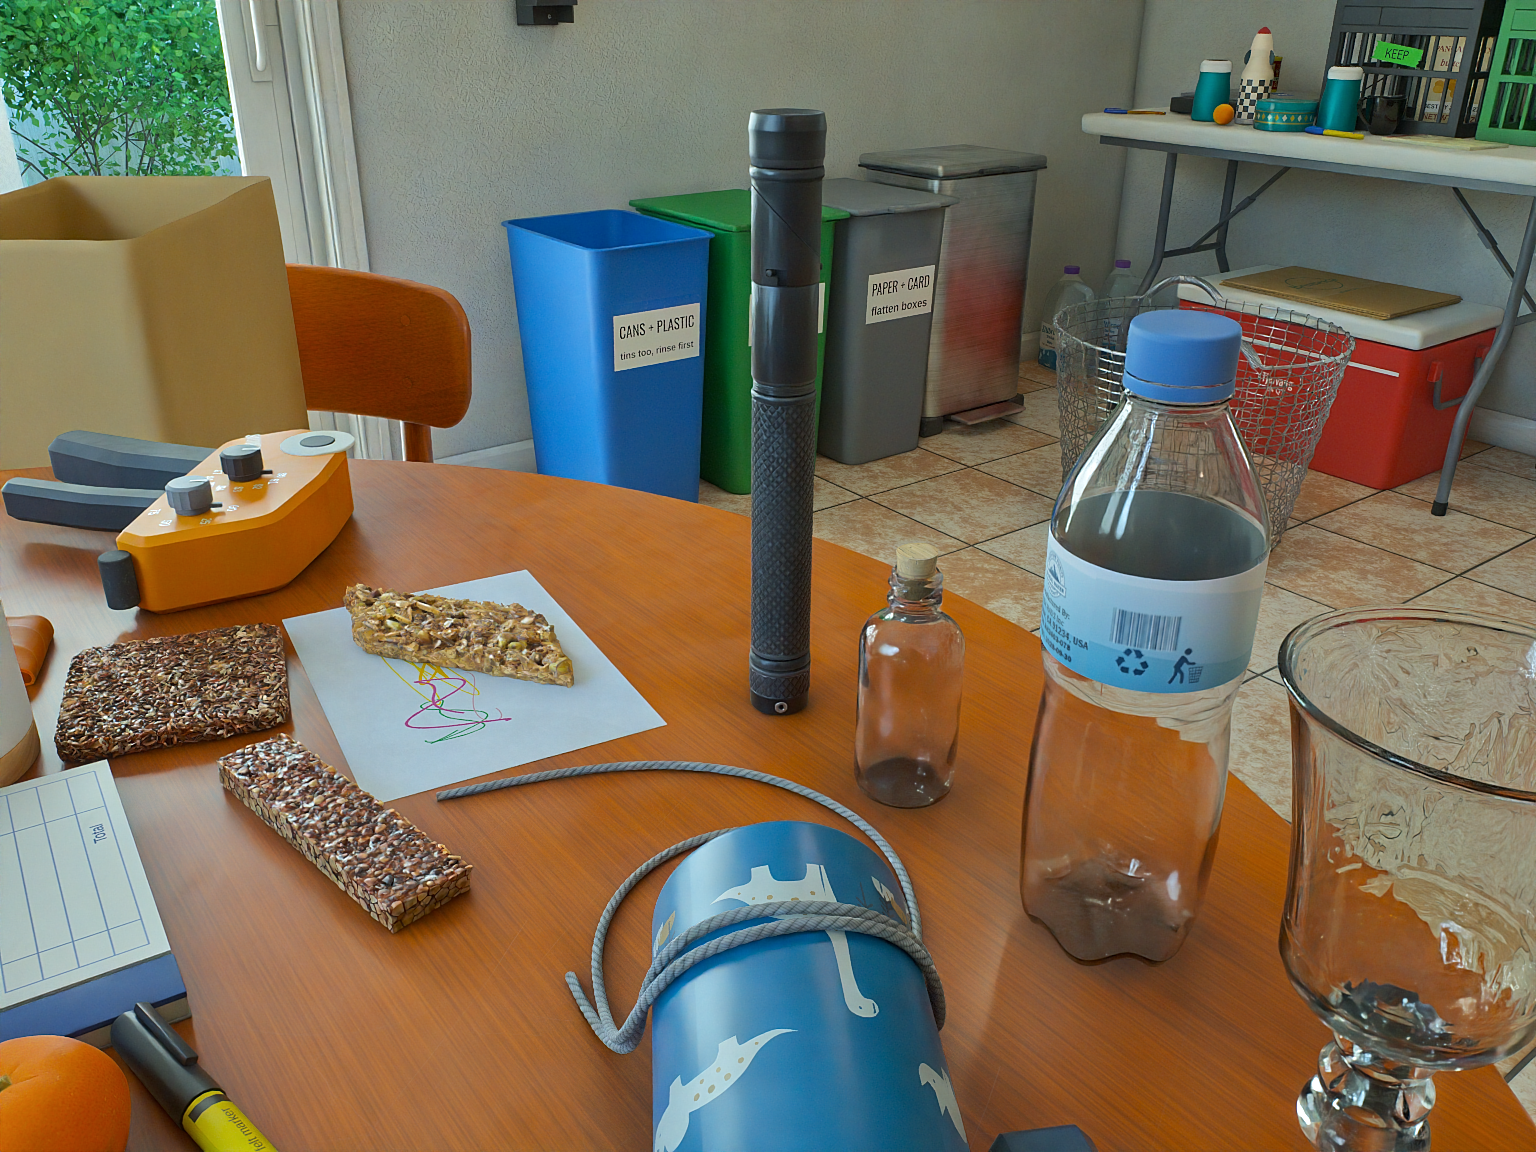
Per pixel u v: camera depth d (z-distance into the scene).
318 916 0.433
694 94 2.876
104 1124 0.324
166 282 0.925
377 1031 0.386
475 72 2.560
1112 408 3.381
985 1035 0.386
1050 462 3.047
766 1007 0.294
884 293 2.858
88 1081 0.326
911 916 0.431
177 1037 0.364
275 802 0.474
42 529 0.733
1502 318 2.918
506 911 0.436
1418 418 2.846
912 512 2.755
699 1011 0.304
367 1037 0.384
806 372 0.491
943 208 2.856
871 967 0.310
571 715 0.551
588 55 2.692
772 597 0.529
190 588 0.635
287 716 0.546
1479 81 2.852
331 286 1.250
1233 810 0.492
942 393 3.183
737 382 2.714
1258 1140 0.352
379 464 0.834
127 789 0.500
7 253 0.870
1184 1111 0.360
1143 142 3.073
